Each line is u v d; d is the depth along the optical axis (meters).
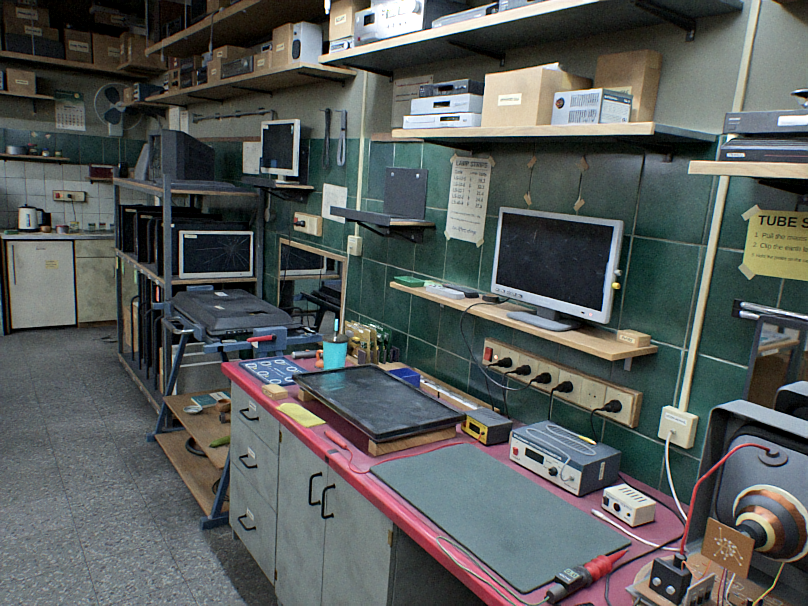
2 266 5.283
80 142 5.749
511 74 1.685
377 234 2.741
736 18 1.429
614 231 1.590
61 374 4.435
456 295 2.074
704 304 1.524
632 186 1.679
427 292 2.168
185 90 3.964
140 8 5.793
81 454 3.286
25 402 3.901
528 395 2.047
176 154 3.893
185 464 3.180
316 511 1.904
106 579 2.336
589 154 1.788
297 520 2.026
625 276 1.716
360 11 2.235
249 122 3.870
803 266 1.346
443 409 1.932
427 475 1.633
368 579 1.665
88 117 5.742
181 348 3.482
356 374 2.204
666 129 1.361
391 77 2.559
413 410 1.905
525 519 1.458
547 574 1.259
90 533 2.611
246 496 2.418
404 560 1.596
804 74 1.322
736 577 1.210
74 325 5.707
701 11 1.443
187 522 2.742
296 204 3.395
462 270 2.283
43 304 5.410
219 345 2.628
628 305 1.713
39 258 5.316
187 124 4.918
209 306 2.954
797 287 1.359
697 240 1.539
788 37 1.342
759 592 1.169
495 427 1.862
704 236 1.526
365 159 2.784
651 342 1.662
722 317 1.500
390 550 1.565
